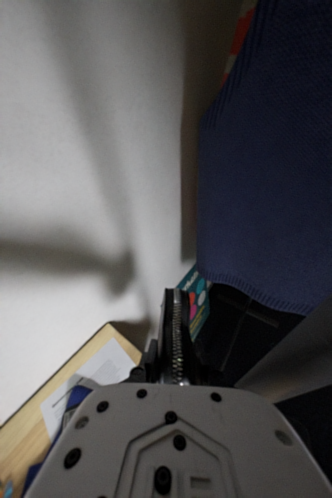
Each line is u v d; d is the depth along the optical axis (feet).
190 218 1.973
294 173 0.834
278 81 0.698
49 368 1.076
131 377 0.362
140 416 0.224
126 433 0.203
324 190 0.793
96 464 0.174
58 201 0.766
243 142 0.890
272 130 0.799
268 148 0.847
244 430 0.205
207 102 1.416
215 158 1.039
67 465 0.175
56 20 0.562
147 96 0.940
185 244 2.132
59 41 0.586
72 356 1.207
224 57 1.381
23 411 0.961
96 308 1.228
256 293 1.420
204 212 1.317
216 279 1.631
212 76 1.344
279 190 0.917
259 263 1.253
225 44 1.331
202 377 0.389
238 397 0.253
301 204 0.881
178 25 0.936
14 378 0.906
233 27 1.335
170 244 1.803
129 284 1.456
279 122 0.768
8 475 0.782
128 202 1.108
